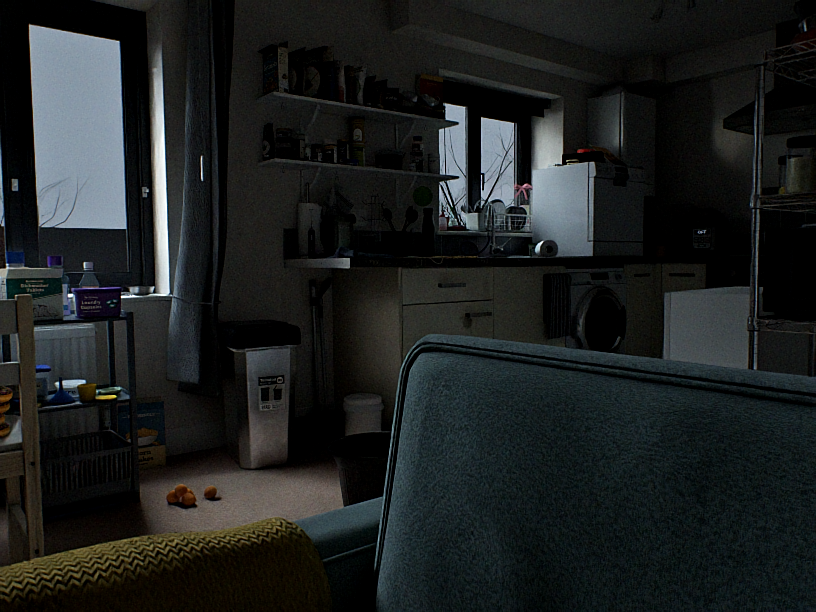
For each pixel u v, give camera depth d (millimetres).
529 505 510
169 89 3058
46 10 2917
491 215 4199
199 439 3211
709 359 2594
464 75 4186
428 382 639
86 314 2406
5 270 2358
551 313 3781
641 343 4442
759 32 4327
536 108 4782
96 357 2922
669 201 5054
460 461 580
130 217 3189
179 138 3097
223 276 3261
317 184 3557
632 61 4906
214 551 641
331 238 3470
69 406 2364
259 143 3342
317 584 671
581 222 4240
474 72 4211
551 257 3924
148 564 595
